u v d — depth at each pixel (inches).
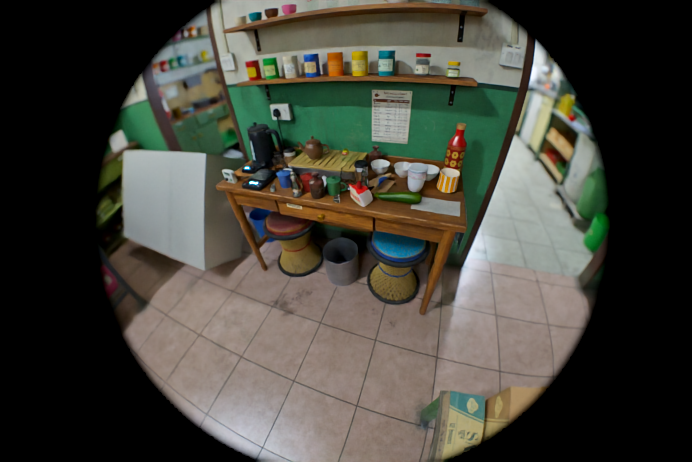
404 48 35.77
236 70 47.44
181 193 55.01
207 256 56.24
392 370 43.06
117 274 46.69
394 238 48.18
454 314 51.55
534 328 46.66
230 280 61.87
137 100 62.89
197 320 52.24
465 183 47.42
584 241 64.87
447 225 33.17
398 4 27.36
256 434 34.25
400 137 45.77
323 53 40.24
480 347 45.05
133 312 52.84
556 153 106.31
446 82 32.27
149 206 60.58
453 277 59.71
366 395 39.74
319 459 31.37
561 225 73.00
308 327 50.92
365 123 46.51
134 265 66.57
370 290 57.10
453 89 37.08
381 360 44.71
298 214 44.10
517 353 42.97
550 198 86.06
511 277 58.25
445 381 40.62
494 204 84.21
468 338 46.85
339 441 33.84
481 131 40.01
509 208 81.90
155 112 63.96
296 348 47.22
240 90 50.44
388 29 34.62
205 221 54.06
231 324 51.61
